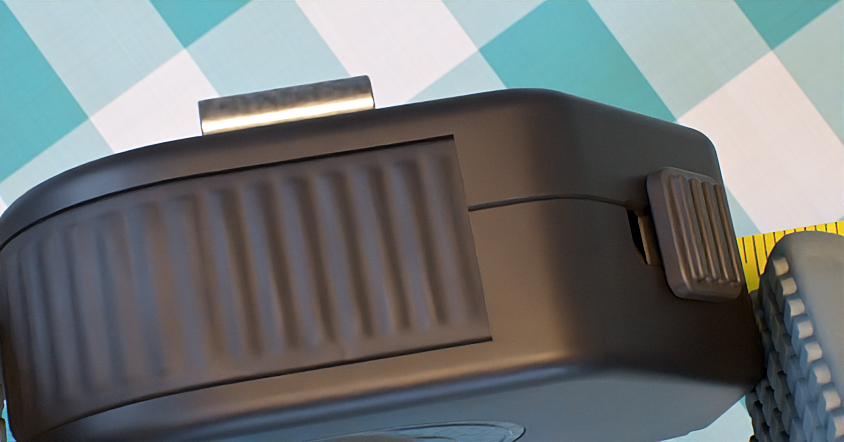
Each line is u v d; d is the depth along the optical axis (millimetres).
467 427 147
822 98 273
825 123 273
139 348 133
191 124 274
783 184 272
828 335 139
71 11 275
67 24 275
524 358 133
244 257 134
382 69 274
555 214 136
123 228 135
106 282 135
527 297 134
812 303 144
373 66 274
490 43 274
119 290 134
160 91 274
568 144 139
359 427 138
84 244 136
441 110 138
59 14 275
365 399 132
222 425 131
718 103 273
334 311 133
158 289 133
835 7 274
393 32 274
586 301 135
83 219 137
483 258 135
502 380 133
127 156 137
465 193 136
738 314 152
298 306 133
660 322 141
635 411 154
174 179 136
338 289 134
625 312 138
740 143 273
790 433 144
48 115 274
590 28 274
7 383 144
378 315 133
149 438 132
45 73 274
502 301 134
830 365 136
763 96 273
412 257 134
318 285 133
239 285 133
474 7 274
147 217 135
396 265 134
